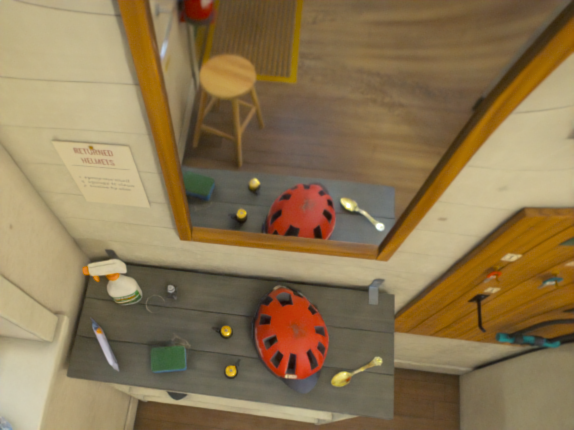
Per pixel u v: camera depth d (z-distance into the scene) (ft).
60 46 1.819
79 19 1.686
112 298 3.763
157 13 1.573
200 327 3.825
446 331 4.629
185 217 2.963
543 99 1.800
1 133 2.456
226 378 3.677
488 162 2.137
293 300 3.514
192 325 3.834
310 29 1.552
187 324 3.839
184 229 3.134
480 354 5.548
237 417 6.608
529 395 4.936
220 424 6.586
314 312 3.606
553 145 2.014
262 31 1.587
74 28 1.726
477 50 1.571
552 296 3.406
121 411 5.985
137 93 2.035
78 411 4.367
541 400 4.749
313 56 1.661
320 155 2.232
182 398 5.417
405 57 1.607
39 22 1.730
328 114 1.949
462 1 1.443
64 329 3.546
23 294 2.952
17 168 2.769
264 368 3.691
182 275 3.987
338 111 1.922
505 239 2.685
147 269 4.018
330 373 3.657
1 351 3.483
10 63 1.948
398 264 3.399
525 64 1.595
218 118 2.076
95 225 3.463
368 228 2.863
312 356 3.445
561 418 4.488
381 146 2.097
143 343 3.802
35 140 2.487
